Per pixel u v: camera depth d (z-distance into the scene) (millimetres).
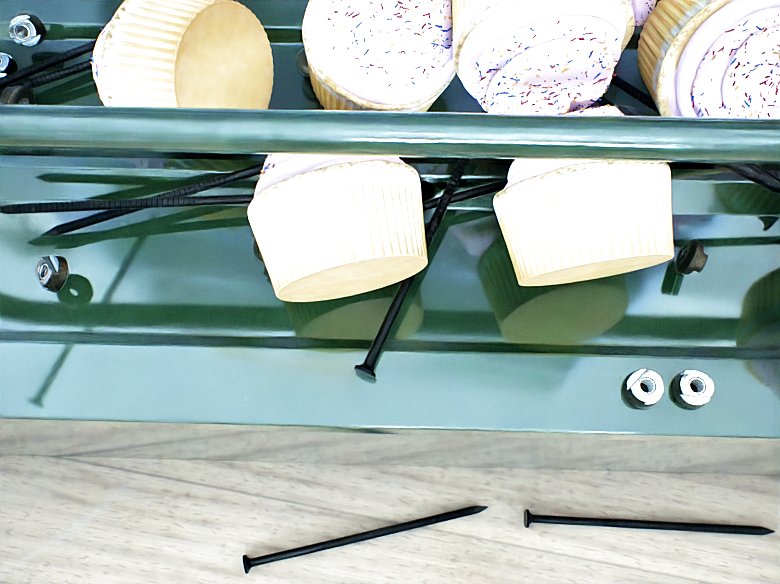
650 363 300
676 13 295
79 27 356
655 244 265
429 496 386
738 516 381
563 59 254
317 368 300
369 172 262
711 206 323
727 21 275
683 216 324
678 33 286
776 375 298
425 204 313
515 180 277
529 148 228
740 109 280
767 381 297
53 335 308
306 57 340
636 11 311
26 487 389
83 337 307
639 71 326
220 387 298
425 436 315
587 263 261
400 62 289
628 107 270
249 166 323
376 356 296
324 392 297
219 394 297
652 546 377
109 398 297
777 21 271
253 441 337
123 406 296
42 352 303
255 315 312
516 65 257
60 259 305
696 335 308
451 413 294
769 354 302
